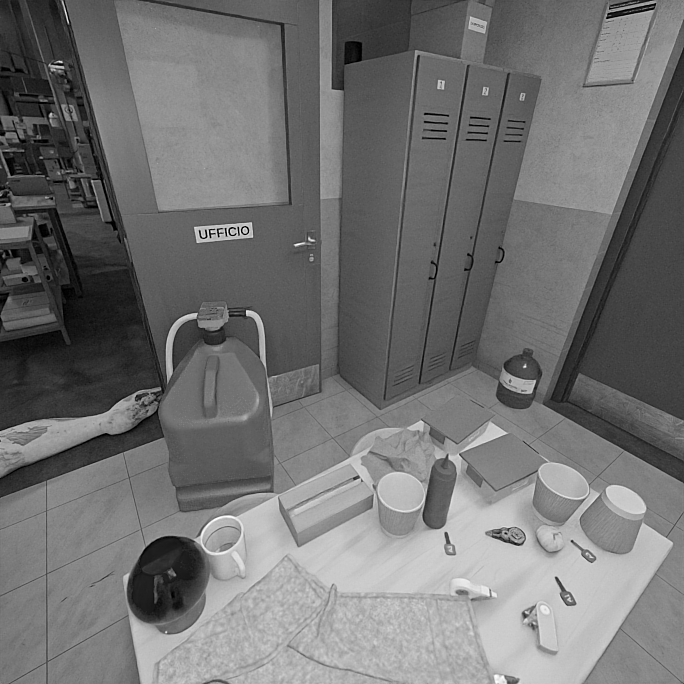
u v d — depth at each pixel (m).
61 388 2.420
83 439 1.944
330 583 0.712
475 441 1.060
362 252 2.028
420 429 1.098
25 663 1.172
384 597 0.690
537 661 0.614
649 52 1.563
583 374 2.298
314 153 1.738
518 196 2.178
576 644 0.636
